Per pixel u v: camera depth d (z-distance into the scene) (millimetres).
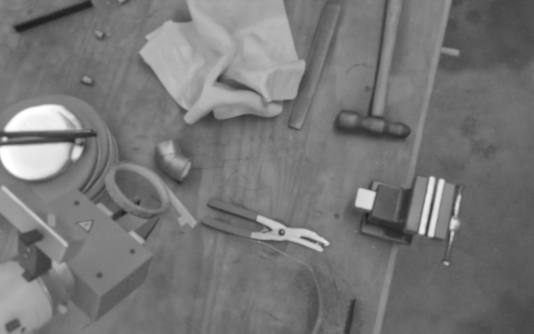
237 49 860
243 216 787
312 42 874
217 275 774
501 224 1601
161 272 776
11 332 528
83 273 588
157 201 804
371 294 767
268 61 842
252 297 766
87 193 781
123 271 606
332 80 856
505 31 1773
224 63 783
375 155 822
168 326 756
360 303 763
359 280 772
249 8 851
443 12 888
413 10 889
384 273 775
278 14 876
